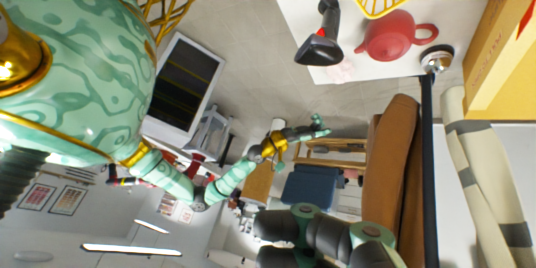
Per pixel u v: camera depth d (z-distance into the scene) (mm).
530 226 1542
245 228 9548
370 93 2043
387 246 65
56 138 304
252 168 604
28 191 4686
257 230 82
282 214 84
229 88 2607
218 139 4385
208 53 2073
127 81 364
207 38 1964
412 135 780
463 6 402
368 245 65
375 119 883
